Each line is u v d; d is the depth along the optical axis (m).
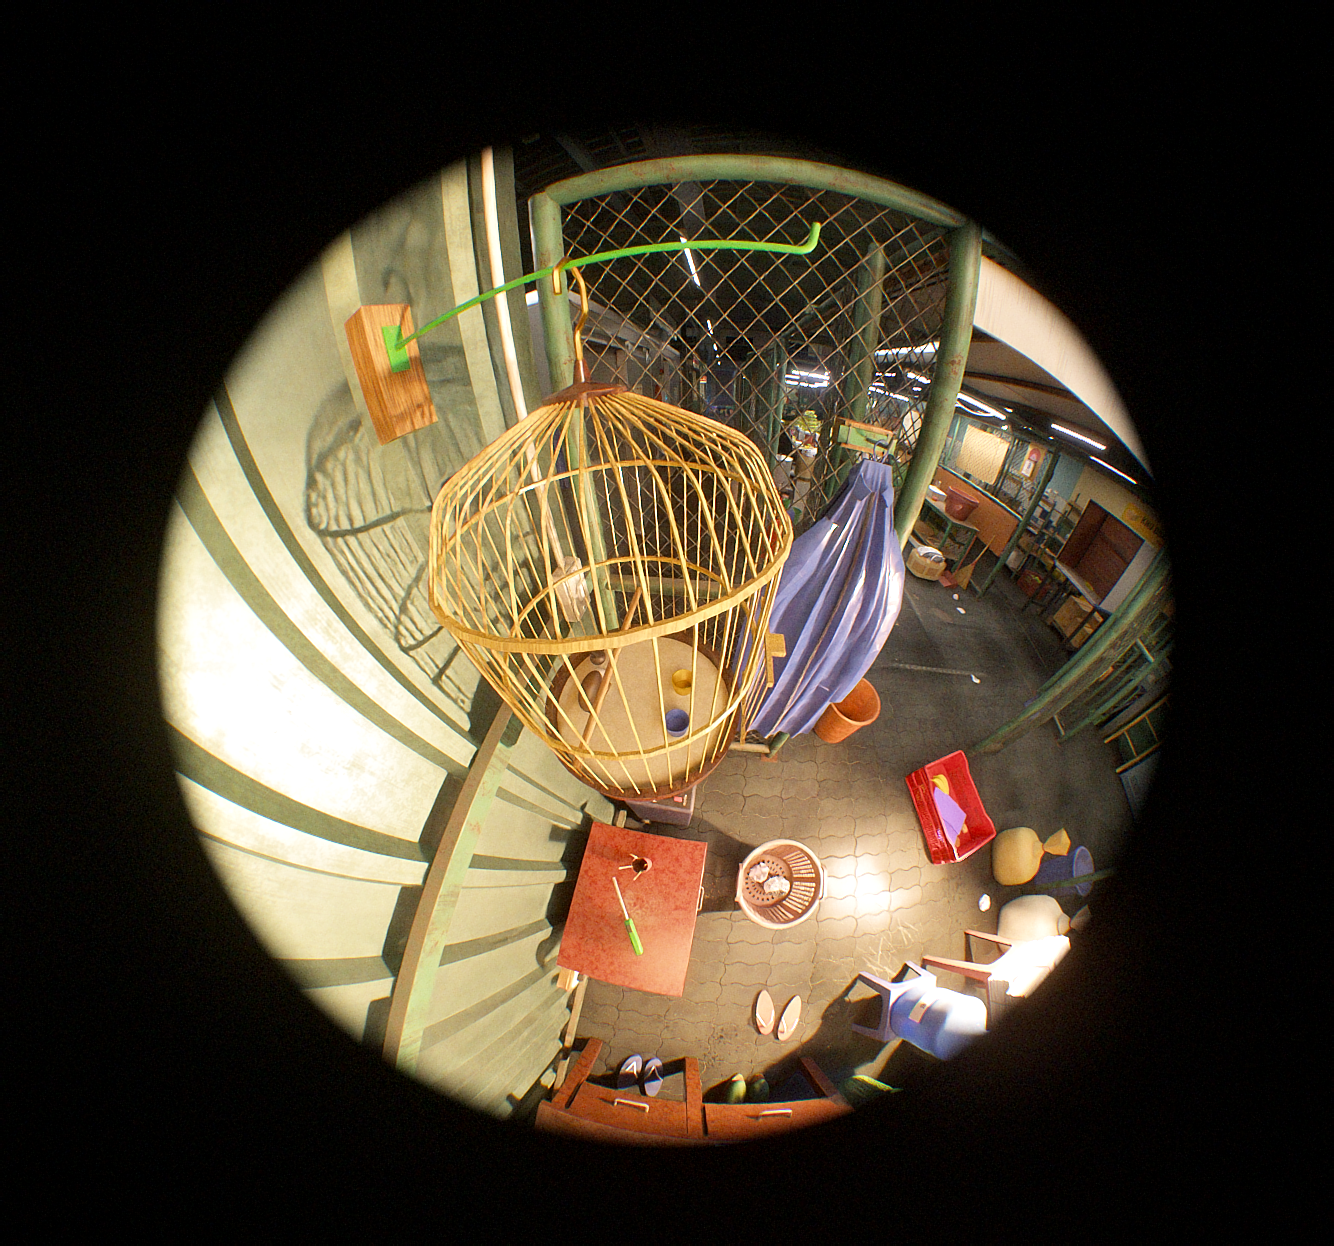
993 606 2.378
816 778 1.443
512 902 0.464
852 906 0.919
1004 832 0.821
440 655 0.343
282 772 0.112
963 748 1.372
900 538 0.530
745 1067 0.400
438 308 0.173
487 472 0.378
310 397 0.096
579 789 0.884
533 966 0.484
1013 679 1.655
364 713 0.218
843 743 1.569
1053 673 1.580
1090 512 1.055
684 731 0.440
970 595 2.527
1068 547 1.471
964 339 0.198
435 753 0.311
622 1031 0.576
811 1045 0.429
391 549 0.246
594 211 1.511
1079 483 1.947
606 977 0.474
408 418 0.178
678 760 0.427
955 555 3.055
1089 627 1.443
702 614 0.145
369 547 0.216
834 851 1.143
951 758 1.258
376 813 0.214
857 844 1.143
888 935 0.754
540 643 0.135
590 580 0.711
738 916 0.986
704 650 0.561
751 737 1.663
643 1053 0.489
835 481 0.593
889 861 1.033
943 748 1.411
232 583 0.074
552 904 0.652
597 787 0.380
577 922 0.591
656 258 1.936
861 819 1.233
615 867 0.718
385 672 0.232
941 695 1.693
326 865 0.117
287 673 0.132
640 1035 0.563
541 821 0.633
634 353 2.158
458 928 0.290
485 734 0.445
